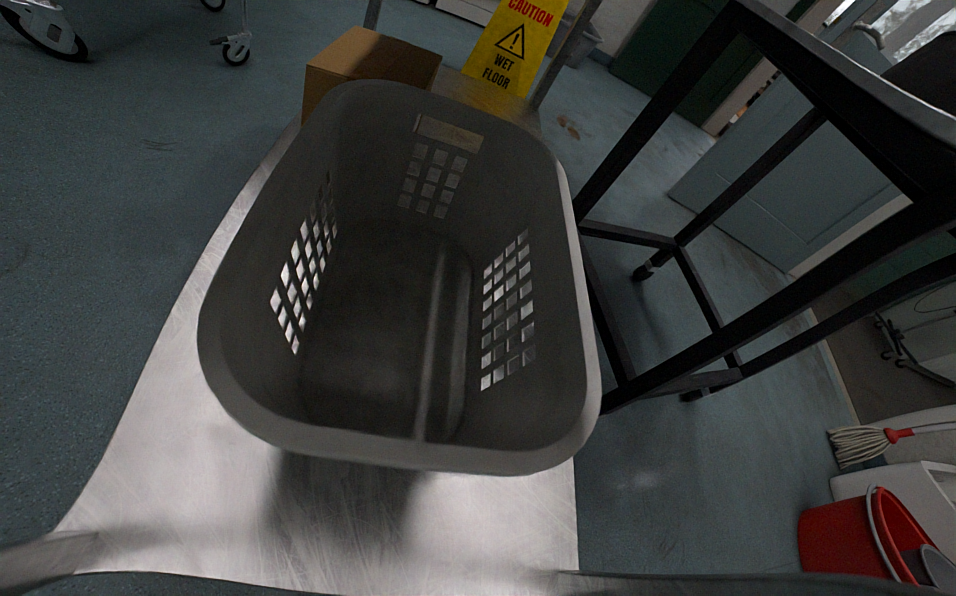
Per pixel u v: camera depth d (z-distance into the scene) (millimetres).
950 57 374
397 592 384
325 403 463
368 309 558
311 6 1431
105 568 278
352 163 537
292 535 371
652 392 677
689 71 555
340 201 549
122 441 332
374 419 480
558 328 420
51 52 735
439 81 1033
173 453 353
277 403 315
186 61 931
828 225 1699
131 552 291
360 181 575
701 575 301
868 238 340
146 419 355
